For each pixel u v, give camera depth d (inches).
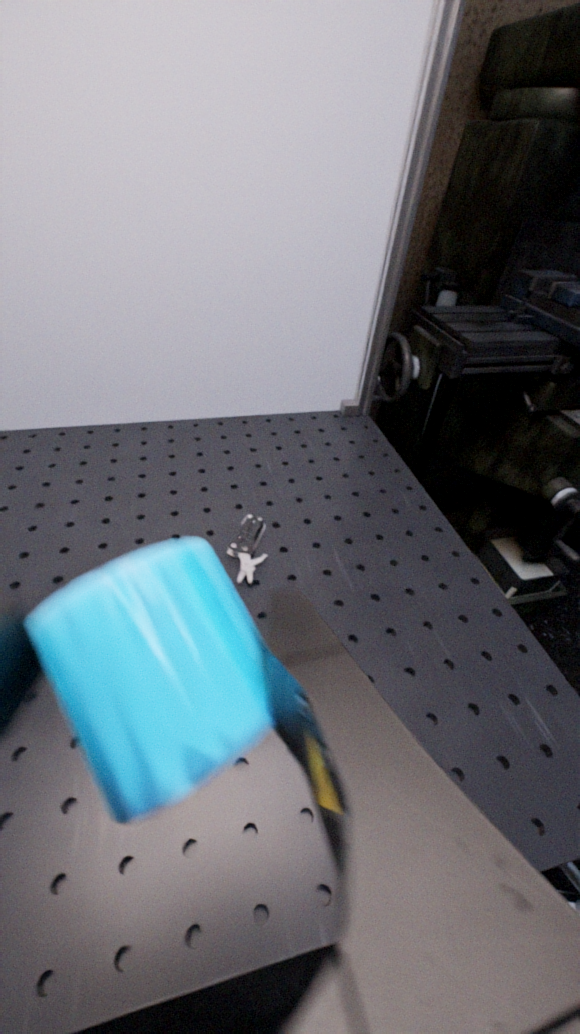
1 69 18.23
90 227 22.75
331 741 2.58
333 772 2.51
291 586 20.83
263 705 3.70
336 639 3.38
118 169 21.36
